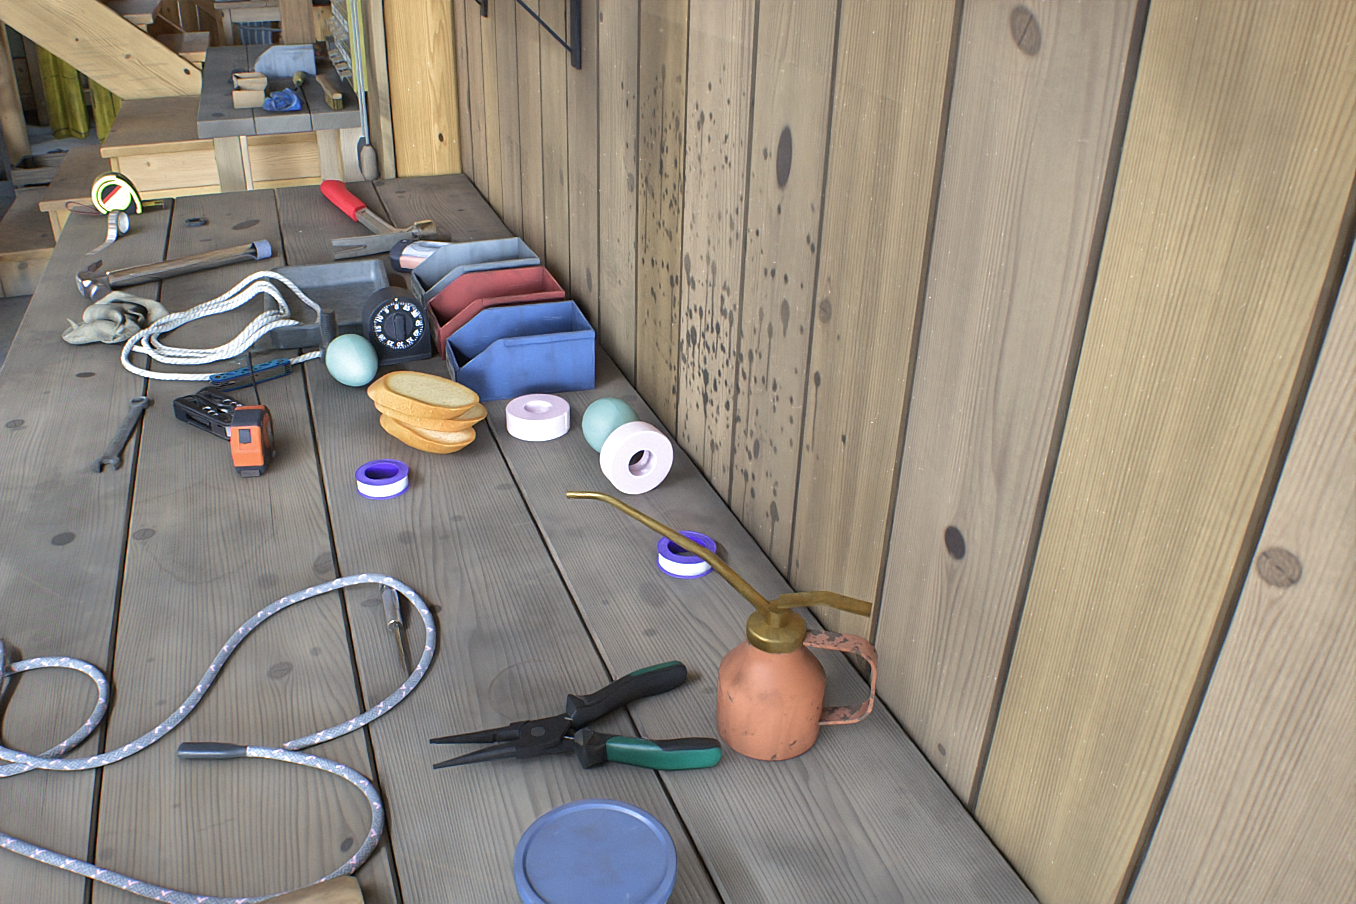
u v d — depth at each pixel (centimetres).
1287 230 43.1
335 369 125.8
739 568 97.5
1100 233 54.0
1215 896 52.2
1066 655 61.3
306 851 68.0
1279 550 45.9
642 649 87.1
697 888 66.5
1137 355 52.6
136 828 68.9
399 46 207.3
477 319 131.2
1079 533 58.8
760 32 86.1
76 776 72.6
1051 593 61.9
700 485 110.3
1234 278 46.2
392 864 67.7
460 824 70.5
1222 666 50.0
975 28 60.3
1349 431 41.7
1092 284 55.3
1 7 425.8
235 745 74.6
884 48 69.5
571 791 73.4
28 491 105.8
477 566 96.7
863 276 76.6
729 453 106.5
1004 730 68.3
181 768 73.8
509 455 114.9
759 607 74.2
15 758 71.9
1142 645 55.2
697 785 74.2
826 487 87.3
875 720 80.3
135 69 455.8
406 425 116.1
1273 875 48.4
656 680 81.3
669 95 107.2
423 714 79.7
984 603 68.5
